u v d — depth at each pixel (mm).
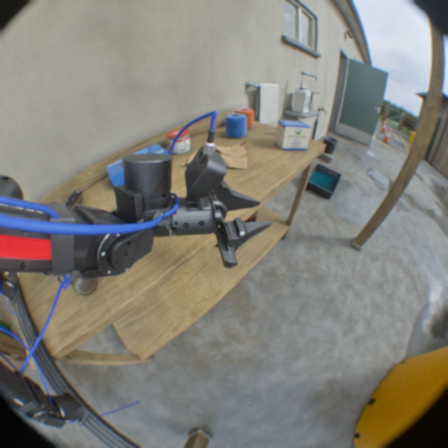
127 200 171
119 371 682
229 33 613
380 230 1362
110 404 466
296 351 788
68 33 183
